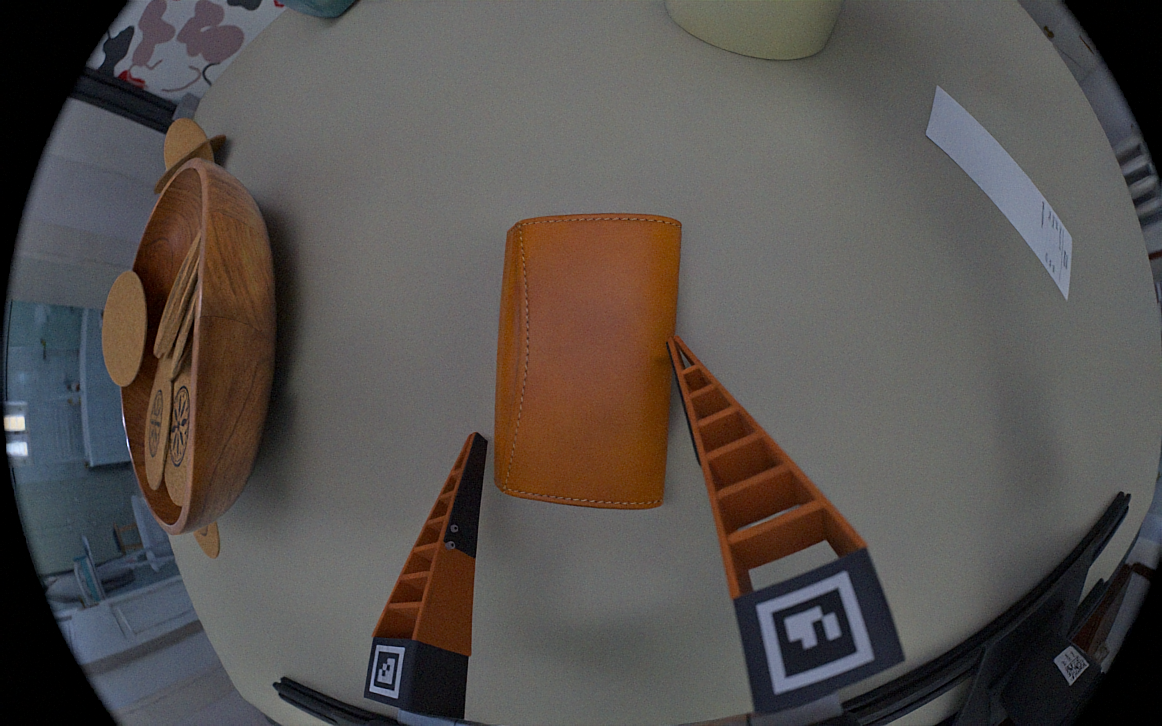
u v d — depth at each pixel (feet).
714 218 0.489
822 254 0.463
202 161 0.386
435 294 0.557
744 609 0.179
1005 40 0.319
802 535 0.222
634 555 0.501
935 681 0.339
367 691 0.244
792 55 0.448
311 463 0.605
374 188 0.587
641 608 0.498
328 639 0.612
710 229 0.490
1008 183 0.380
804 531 0.218
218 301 0.382
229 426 0.424
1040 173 0.351
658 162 0.502
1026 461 0.378
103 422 4.167
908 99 0.424
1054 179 0.338
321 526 0.602
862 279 0.452
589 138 0.520
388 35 0.611
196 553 0.750
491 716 0.540
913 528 0.428
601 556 0.509
